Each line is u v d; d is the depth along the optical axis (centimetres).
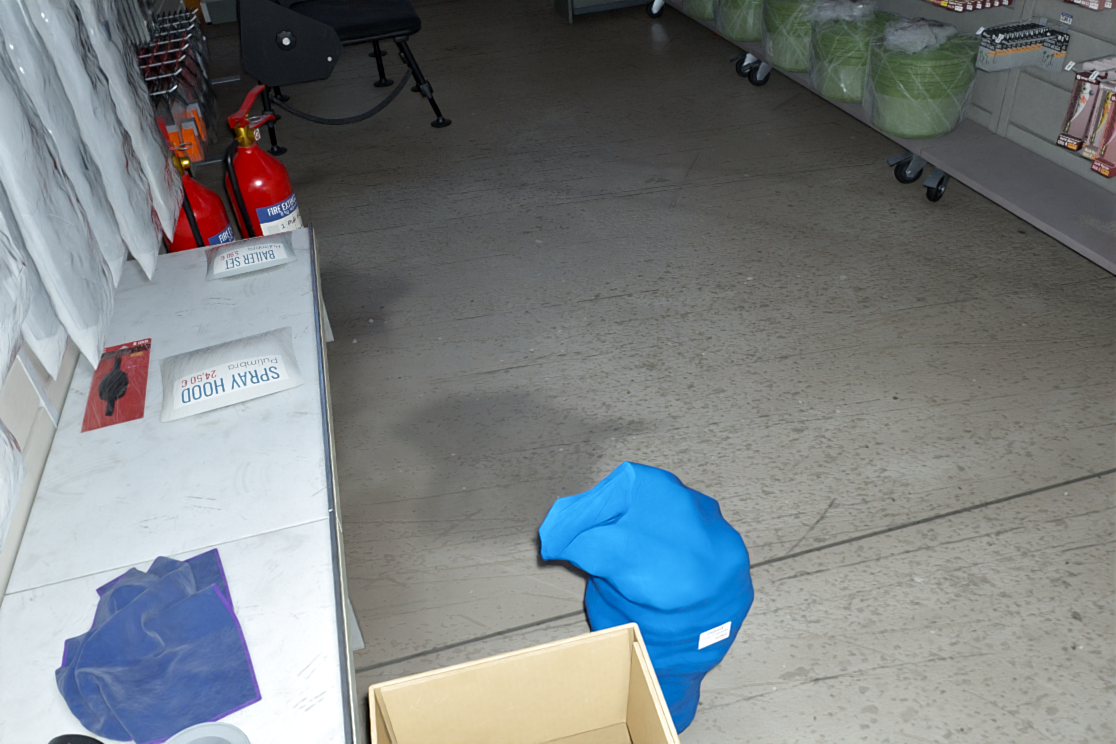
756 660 138.1
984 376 188.5
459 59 392.8
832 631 141.1
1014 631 138.4
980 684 131.7
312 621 113.3
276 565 121.5
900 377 190.6
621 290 227.9
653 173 282.4
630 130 312.1
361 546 164.1
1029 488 162.0
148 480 137.8
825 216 250.5
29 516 133.5
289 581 119.0
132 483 137.5
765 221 251.0
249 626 113.5
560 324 217.7
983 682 131.9
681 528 108.9
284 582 118.9
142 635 109.2
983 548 151.9
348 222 272.2
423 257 250.6
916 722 127.8
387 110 348.4
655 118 319.1
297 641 111.0
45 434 146.4
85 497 135.8
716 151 291.9
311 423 145.8
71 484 138.5
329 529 126.2
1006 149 245.5
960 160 242.4
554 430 185.9
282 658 109.2
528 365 205.1
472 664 94.5
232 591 118.4
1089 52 218.0
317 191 292.5
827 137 293.6
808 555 153.8
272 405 150.6
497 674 95.3
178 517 130.6
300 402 150.7
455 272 242.3
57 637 114.7
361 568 159.8
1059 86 230.9
